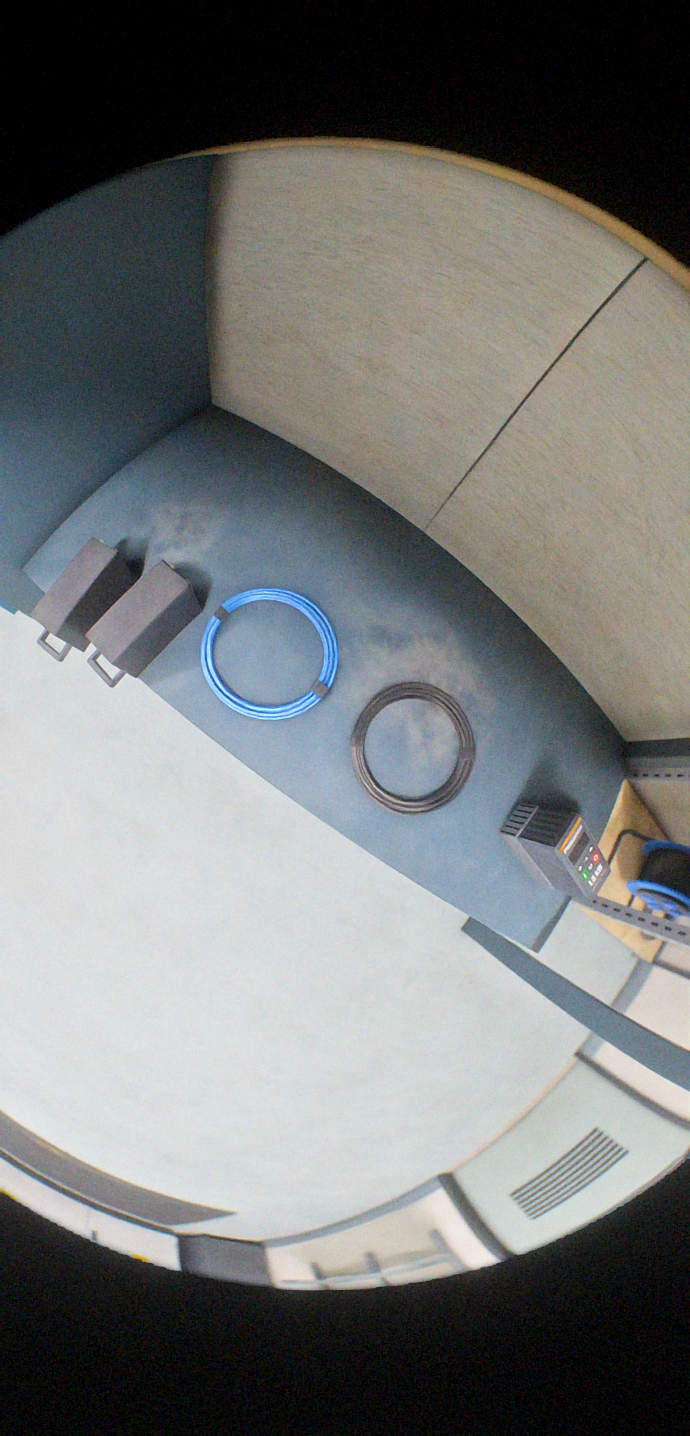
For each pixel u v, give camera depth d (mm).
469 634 592
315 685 519
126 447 482
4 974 523
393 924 731
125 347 294
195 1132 535
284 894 699
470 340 262
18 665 640
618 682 596
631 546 363
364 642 554
